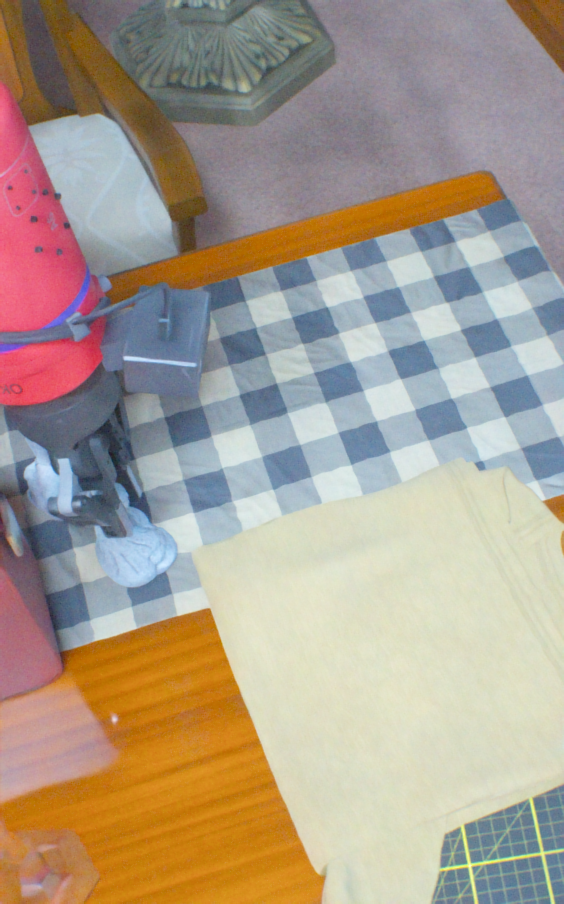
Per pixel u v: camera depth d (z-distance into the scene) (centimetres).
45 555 100.7
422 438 103.3
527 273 111.6
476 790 84.3
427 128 230.1
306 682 91.9
